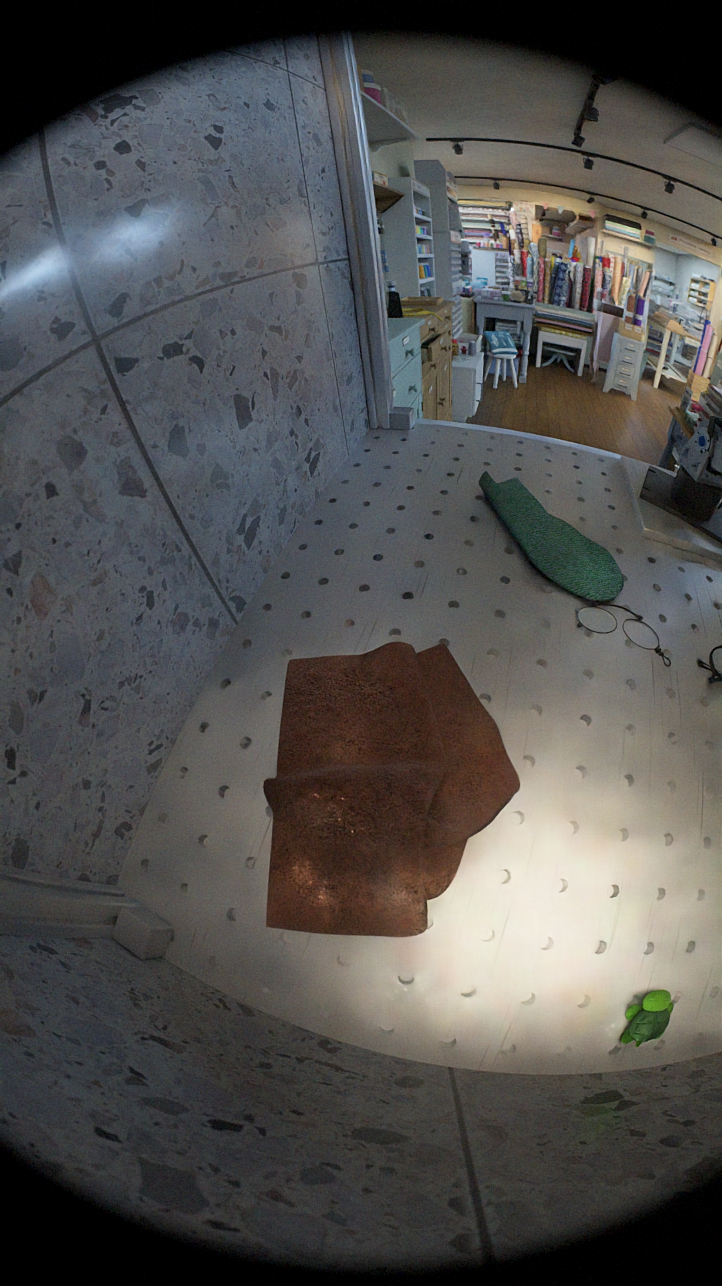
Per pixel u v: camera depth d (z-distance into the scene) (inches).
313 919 10.47
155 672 12.69
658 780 11.83
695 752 12.11
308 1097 4.60
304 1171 1.98
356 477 22.93
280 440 16.61
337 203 11.53
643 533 18.42
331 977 9.48
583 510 20.01
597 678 14.39
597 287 90.24
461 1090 5.80
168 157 3.14
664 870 10.00
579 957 8.97
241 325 11.06
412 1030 8.26
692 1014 6.41
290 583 18.39
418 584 17.67
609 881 10.24
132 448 9.12
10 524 6.10
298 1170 1.98
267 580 18.66
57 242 3.02
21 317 3.72
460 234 66.74
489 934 10.27
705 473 16.71
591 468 22.54
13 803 7.00
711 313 112.37
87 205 2.77
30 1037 2.31
